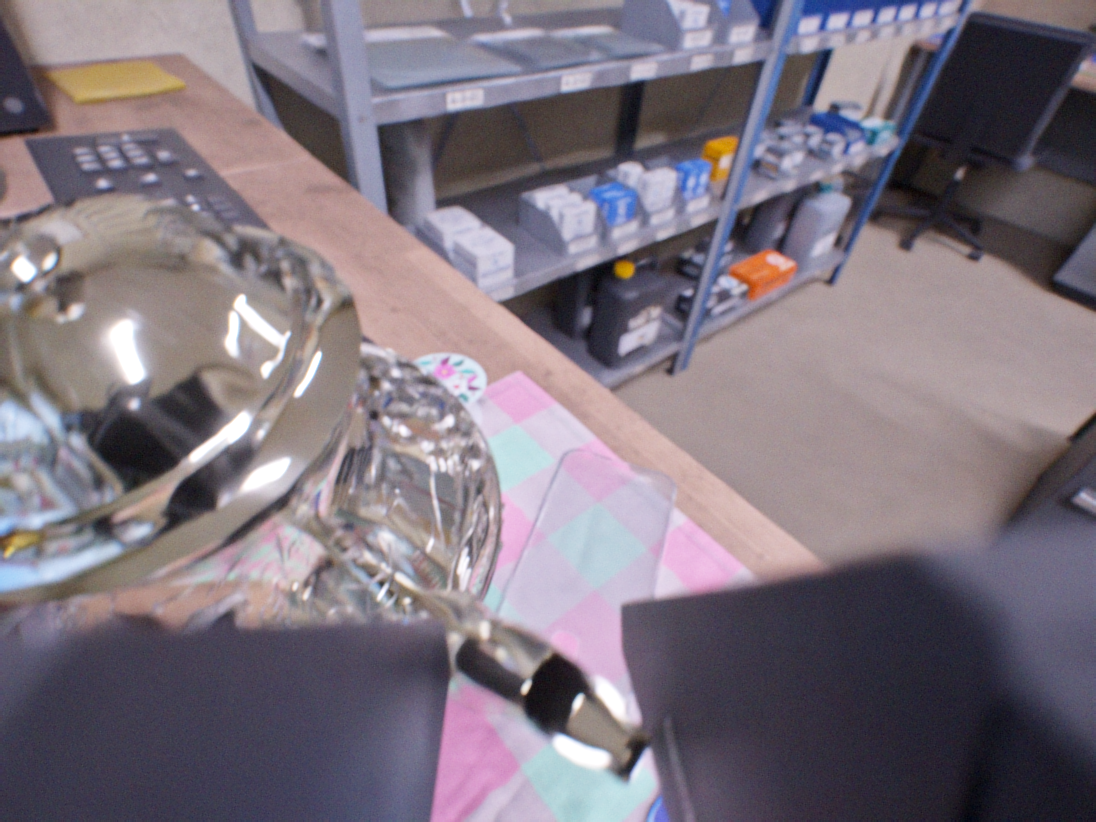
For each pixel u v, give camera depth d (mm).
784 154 1557
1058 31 2006
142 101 745
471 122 1327
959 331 2203
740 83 1880
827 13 1320
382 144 1221
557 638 276
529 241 1257
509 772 234
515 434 370
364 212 573
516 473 347
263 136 693
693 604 57
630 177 1327
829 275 2440
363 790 52
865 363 2008
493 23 1145
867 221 2865
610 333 1573
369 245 528
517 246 1237
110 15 844
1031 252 2754
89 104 724
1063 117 2626
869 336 2131
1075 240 2823
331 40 698
